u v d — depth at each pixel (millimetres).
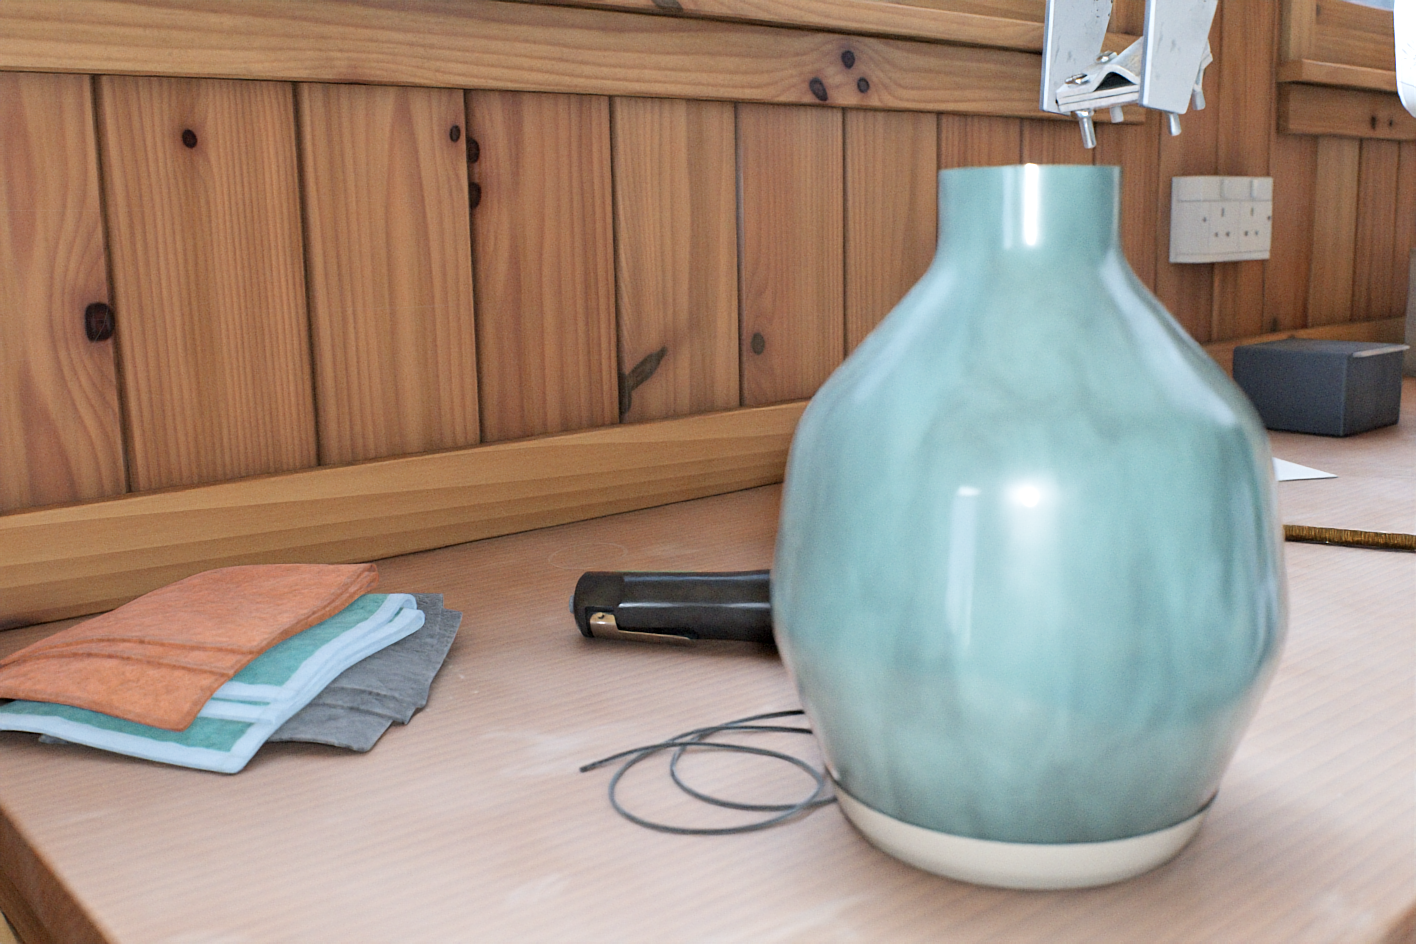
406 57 810
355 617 624
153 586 745
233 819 471
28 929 575
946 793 397
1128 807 392
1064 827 393
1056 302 394
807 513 415
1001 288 400
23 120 690
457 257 863
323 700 558
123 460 745
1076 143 1268
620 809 471
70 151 706
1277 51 1488
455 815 472
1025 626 369
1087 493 366
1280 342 1288
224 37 739
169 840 456
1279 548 403
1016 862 401
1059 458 368
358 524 822
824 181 1063
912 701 386
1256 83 1466
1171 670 371
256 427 792
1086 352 384
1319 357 1199
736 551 838
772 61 997
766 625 635
